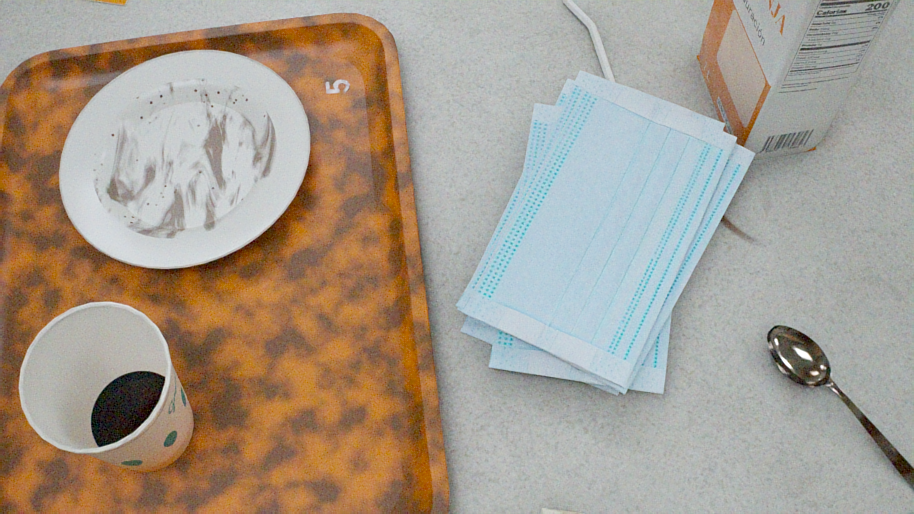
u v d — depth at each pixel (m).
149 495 0.508
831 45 0.499
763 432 0.530
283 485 0.512
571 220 0.549
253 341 0.548
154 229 0.568
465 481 0.518
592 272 0.534
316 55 0.636
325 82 0.627
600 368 0.513
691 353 0.551
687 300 0.565
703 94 0.630
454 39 0.648
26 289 0.561
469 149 0.610
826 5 0.467
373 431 0.526
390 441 0.524
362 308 0.558
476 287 0.533
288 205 0.566
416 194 0.595
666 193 0.556
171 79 0.610
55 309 0.556
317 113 0.616
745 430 0.531
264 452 0.520
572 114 0.578
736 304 0.564
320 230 0.580
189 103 0.614
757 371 0.546
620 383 0.510
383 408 0.532
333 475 0.515
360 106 0.619
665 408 0.536
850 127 0.621
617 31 0.652
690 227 0.547
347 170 0.598
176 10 0.660
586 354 0.515
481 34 0.650
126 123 0.601
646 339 0.526
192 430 0.523
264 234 0.578
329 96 0.622
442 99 0.626
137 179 0.589
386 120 0.603
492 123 0.618
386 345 0.548
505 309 0.527
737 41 0.563
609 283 0.531
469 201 0.593
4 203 0.578
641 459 0.524
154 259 0.551
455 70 0.637
